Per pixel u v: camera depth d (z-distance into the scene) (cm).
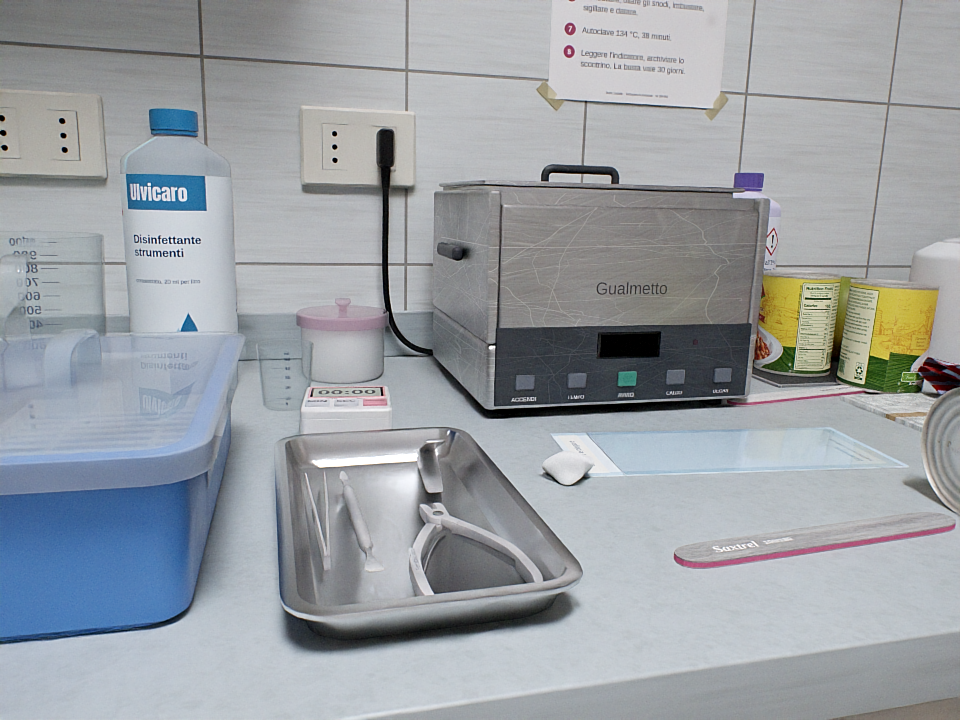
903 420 61.9
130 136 73.2
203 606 32.1
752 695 29.7
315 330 69.8
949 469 44.8
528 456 52.0
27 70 69.9
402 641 29.9
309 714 25.6
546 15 80.9
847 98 92.0
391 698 26.5
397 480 46.4
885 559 38.0
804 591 34.7
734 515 43.0
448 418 60.4
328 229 79.6
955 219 99.6
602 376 61.5
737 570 36.5
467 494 44.5
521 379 59.5
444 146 80.9
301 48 75.4
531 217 57.4
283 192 77.8
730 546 38.1
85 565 28.9
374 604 28.8
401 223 81.4
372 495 43.9
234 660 28.4
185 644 29.4
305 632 30.4
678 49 85.2
